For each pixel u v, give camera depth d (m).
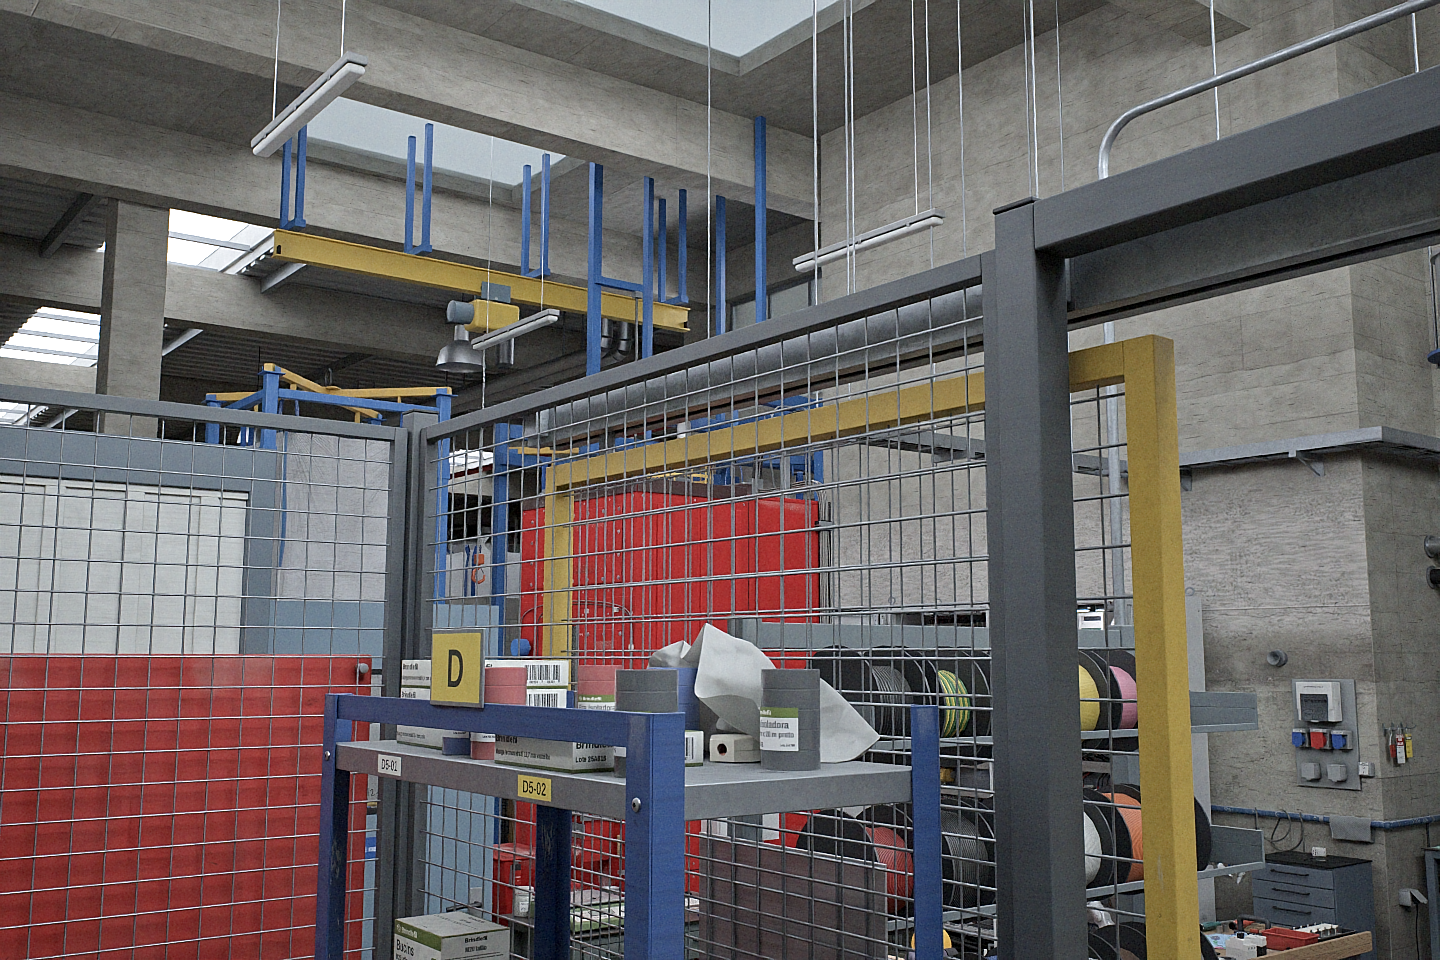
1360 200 1.112
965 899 2.023
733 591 1.804
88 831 2.096
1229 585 7.539
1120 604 2.628
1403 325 7.433
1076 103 8.688
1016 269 1.323
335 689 2.358
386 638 2.390
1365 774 6.790
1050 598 1.268
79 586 3.572
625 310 11.655
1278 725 7.239
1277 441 7.130
